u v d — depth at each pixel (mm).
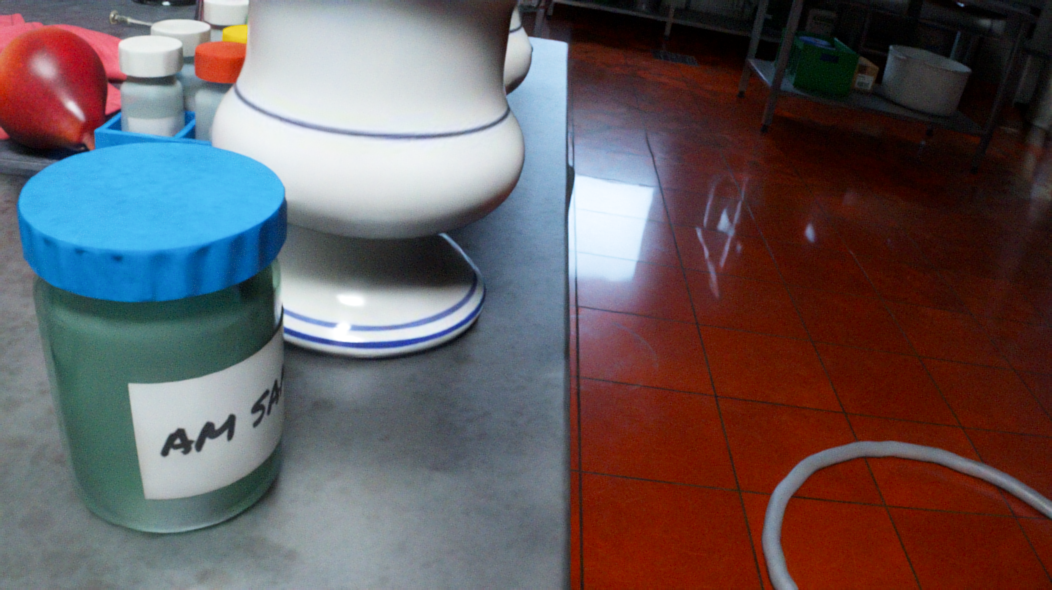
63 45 407
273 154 279
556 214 477
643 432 1793
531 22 5486
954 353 2335
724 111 4256
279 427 248
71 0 756
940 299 2653
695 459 1738
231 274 201
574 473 1641
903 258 2910
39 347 293
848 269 2739
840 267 2742
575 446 1716
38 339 297
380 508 256
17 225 369
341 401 299
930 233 3192
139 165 223
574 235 2620
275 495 253
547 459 290
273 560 230
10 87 395
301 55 272
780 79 3903
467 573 239
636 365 2022
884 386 2113
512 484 276
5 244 352
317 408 293
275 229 213
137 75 364
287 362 314
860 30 6159
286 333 318
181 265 189
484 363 336
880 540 1589
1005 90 3878
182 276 191
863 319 2432
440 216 296
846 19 6124
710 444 1791
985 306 2666
